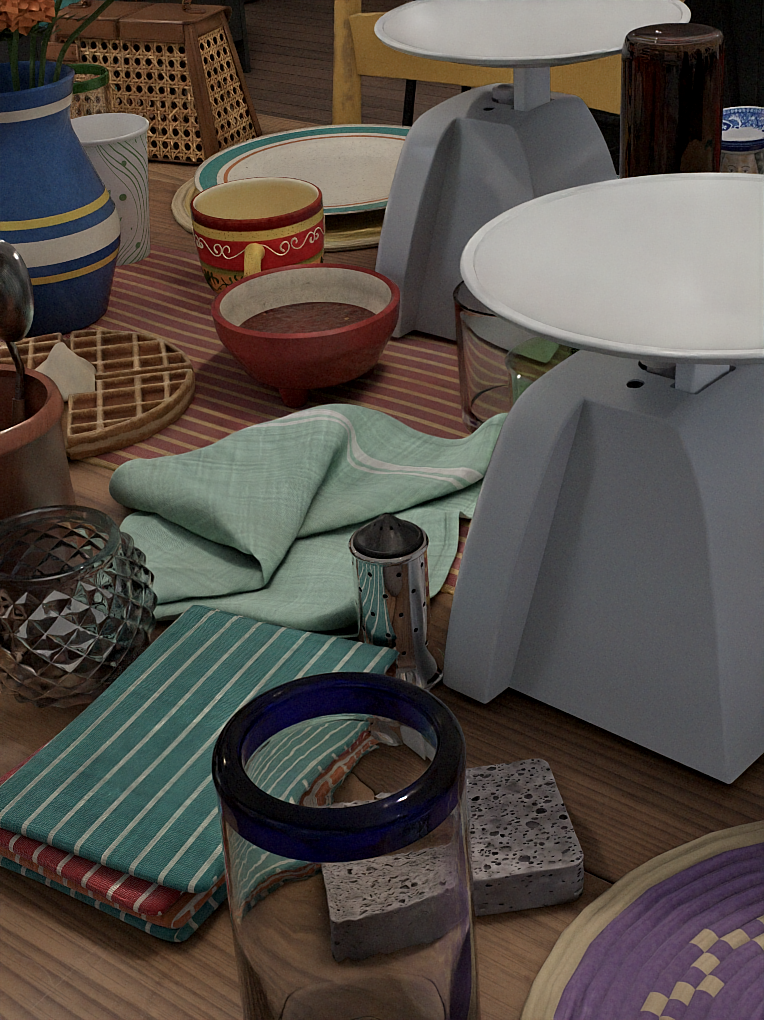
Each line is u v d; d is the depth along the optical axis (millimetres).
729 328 650
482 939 635
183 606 847
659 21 1051
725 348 614
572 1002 596
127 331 1147
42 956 642
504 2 1128
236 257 1160
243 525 871
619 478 693
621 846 677
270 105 4447
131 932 650
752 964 607
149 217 1419
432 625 830
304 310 1109
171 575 864
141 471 919
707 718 695
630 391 691
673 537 682
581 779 716
